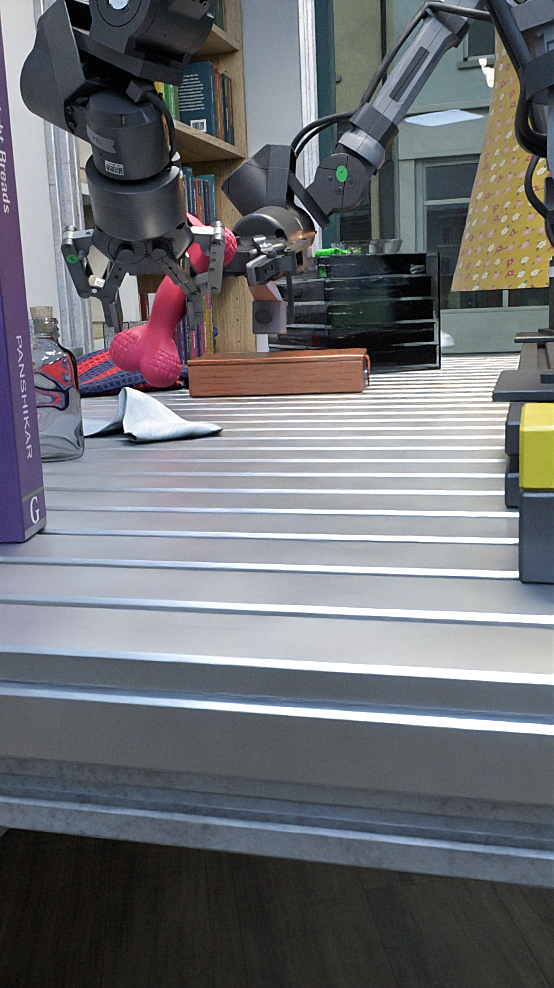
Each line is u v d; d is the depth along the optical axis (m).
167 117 0.707
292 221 1.037
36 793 0.309
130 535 0.430
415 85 1.042
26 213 1.502
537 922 1.303
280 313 1.055
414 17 1.029
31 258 1.518
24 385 0.421
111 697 0.279
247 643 0.282
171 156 0.739
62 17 0.701
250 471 0.567
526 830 0.271
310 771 0.266
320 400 0.943
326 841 0.281
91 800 0.303
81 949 1.289
